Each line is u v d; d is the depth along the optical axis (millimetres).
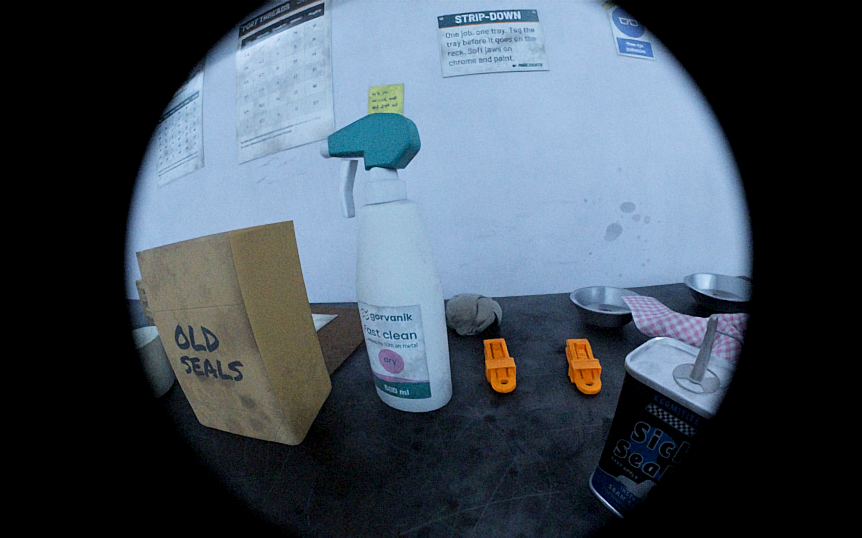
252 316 171
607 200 494
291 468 172
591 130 464
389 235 207
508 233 539
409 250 209
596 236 515
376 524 131
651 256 505
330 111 518
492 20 430
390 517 137
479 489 155
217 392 188
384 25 459
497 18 427
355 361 338
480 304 378
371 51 478
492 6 422
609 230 507
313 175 561
